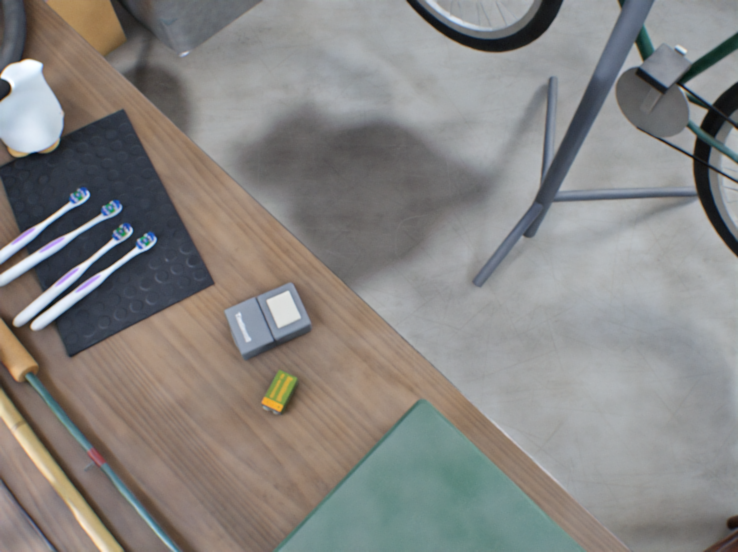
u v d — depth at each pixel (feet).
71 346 2.657
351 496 1.862
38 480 2.460
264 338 2.602
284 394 2.544
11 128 2.780
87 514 2.363
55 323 2.708
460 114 6.096
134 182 2.958
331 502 1.855
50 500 2.433
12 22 3.211
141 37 6.419
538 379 5.124
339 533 1.823
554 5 4.744
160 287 2.761
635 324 5.310
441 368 5.150
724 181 5.851
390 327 2.717
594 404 5.052
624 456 4.900
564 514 2.438
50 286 2.757
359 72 6.273
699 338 5.268
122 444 2.520
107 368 2.636
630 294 5.412
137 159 3.005
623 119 6.096
